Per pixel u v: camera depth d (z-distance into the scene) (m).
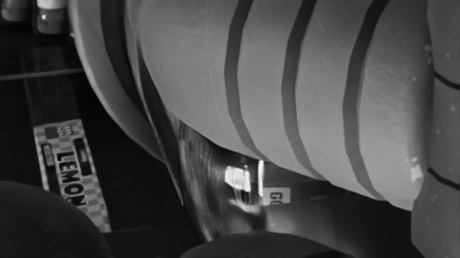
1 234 0.142
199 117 0.129
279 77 0.118
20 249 0.142
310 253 0.142
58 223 0.148
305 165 0.124
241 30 0.122
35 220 0.146
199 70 0.125
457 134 0.107
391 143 0.112
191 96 0.127
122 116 0.444
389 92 0.111
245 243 0.144
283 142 0.122
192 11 0.125
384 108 0.111
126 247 0.469
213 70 0.123
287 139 0.121
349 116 0.114
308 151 0.120
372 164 0.115
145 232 0.479
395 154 0.112
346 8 0.114
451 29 0.105
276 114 0.120
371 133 0.113
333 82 0.114
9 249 0.141
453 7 0.105
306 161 0.123
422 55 0.109
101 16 0.427
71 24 0.436
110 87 0.438
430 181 0.112
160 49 0.129
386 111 0.111
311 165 0.124
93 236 0.152
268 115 0.121
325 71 0.115
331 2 0.116
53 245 0.145
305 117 0.118
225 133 0.128
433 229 0.112
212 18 0.123
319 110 0.116
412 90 0.110
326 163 0.120
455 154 0.108
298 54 0.118
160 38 0.128
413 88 0.110
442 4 0.107
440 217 0.111
